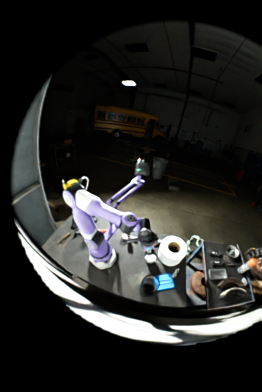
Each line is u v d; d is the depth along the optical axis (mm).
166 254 490
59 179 2055
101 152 4756
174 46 3416
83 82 5924
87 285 683
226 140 12262
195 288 807
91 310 127
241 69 3840
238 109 9576
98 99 9244
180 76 6951
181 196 3112
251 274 693
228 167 10280
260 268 632
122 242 318
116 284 344
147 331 119
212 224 2331
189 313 708
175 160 6713
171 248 614
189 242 1463
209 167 7634
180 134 12452
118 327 91
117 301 673
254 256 767
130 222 258
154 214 2191
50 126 4900
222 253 847
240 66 3578
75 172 2599
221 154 12828
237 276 629
